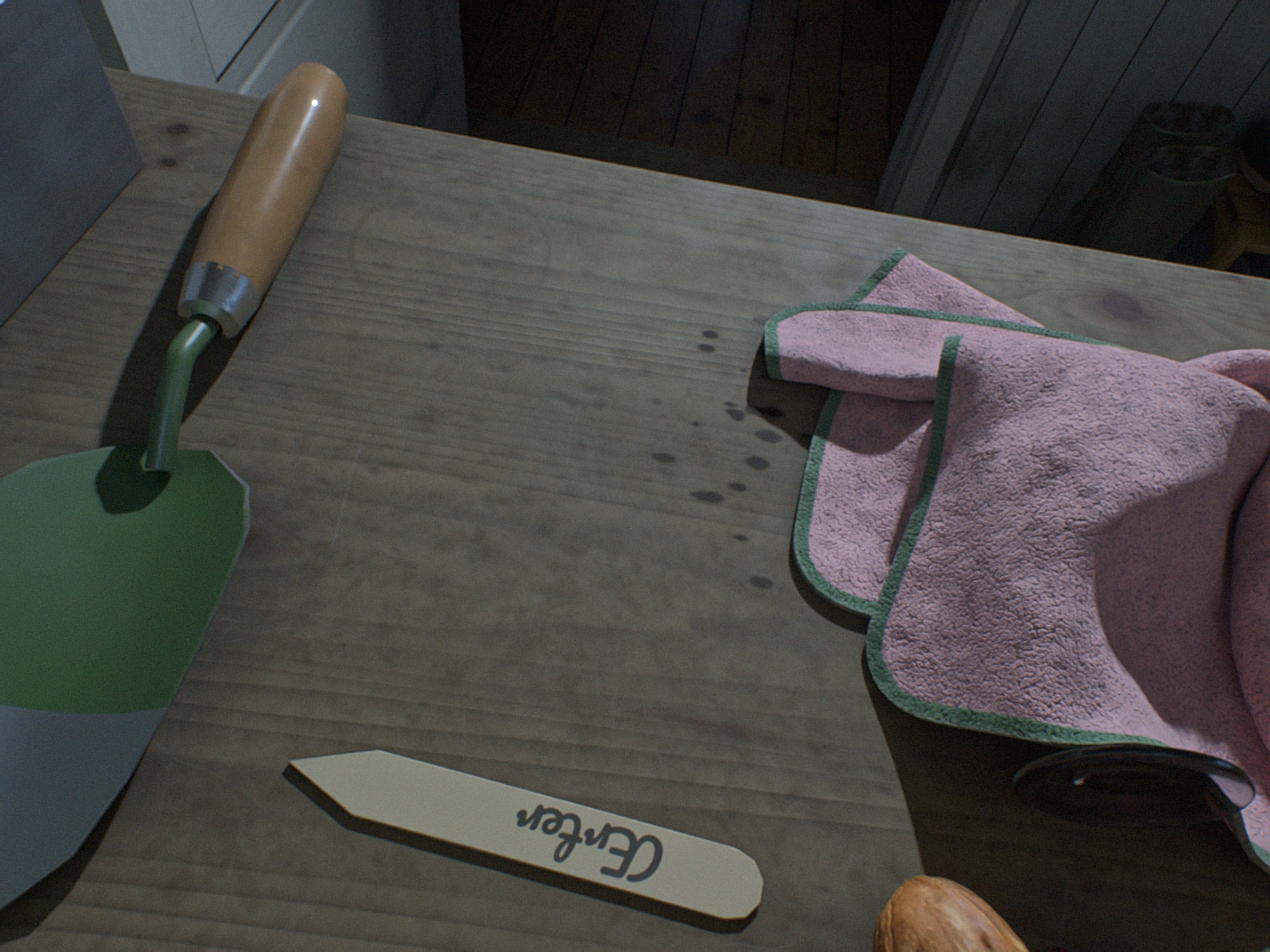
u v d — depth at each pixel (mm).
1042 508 234
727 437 289
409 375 292
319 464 269
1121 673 220
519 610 248
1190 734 239
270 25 930
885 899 214
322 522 258
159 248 314
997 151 1564
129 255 311
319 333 298
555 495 270
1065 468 236
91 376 280
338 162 349
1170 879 223
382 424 280
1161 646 242
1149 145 1381
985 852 222
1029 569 228
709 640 248
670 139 1835
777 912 210
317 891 204
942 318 320
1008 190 1621
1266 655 243
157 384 281
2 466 259
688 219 349
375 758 220
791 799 225
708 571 260
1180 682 244
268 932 199
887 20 2180
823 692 242
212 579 231
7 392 274
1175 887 222
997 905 216
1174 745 223
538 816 216
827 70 2032
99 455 256
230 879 204
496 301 314
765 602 256
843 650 250
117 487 255
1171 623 245
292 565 249
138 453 262
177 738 220
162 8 731
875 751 234
